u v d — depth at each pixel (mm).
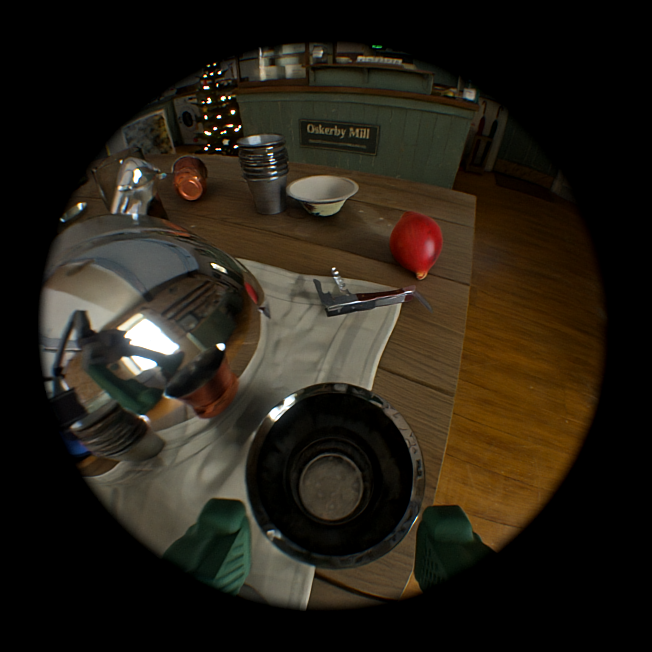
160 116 1877
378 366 259
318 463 194
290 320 298
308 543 98
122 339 82
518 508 762
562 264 1712
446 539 71
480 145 2833
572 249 1870
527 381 1098
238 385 135
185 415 110
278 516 106
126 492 177
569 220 2259
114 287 81
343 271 358
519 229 2024
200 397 113
